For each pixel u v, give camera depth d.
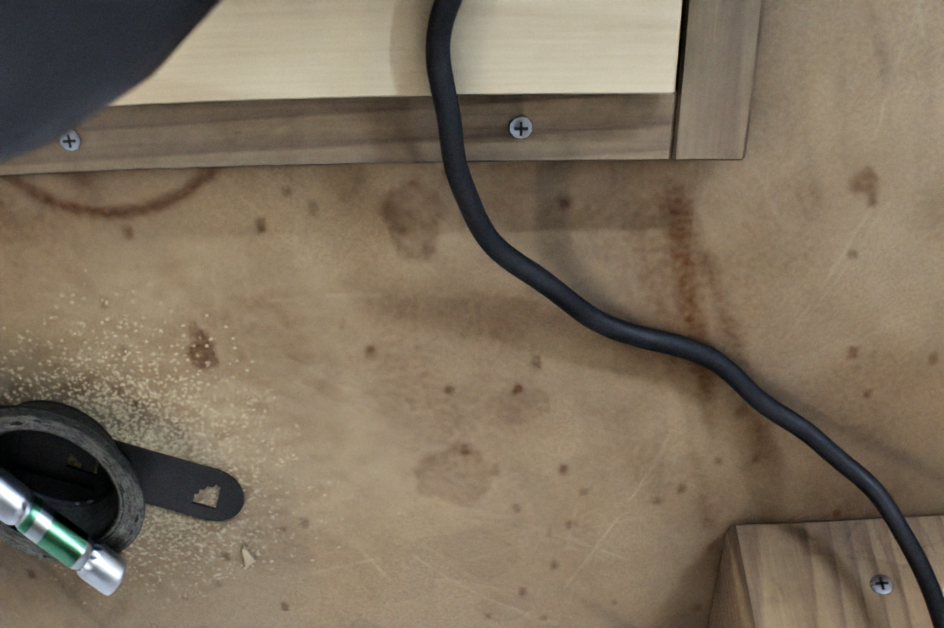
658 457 0.370
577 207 0.314
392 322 0.338
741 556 0.375
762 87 0.293
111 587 0.362
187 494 0.379
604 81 0.271
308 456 0.370
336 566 0.401
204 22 0.262
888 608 0.356
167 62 0.267
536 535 0.392
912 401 0.357
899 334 0.340
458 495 0.380
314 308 0.335
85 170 0.293
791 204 0.313
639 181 0.309
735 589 0.371
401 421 0.361
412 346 0.343
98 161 0.291
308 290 0.331
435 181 0.310
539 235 0.320
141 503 0.358
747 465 0.372
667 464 0.372
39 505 0.352
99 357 0.346
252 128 0.286
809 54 0.287
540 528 0.390
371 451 0.368
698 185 0.310
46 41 0.110
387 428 0.362
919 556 0.334
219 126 0.286
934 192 0.311
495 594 0.410
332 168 0.307
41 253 0.323
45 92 0.117
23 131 0.121
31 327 0.339
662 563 0.401
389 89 0.272
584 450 0.368
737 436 0.365
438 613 0.417
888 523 0.344
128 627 0.425
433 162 0.293
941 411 0.359
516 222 0.317
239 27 0.263
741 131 0.286
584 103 0.282
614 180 0.309
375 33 0.264
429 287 0.330
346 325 0.338
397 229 0.319
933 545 0.374
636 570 0.403
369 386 0.352
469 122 0.285
